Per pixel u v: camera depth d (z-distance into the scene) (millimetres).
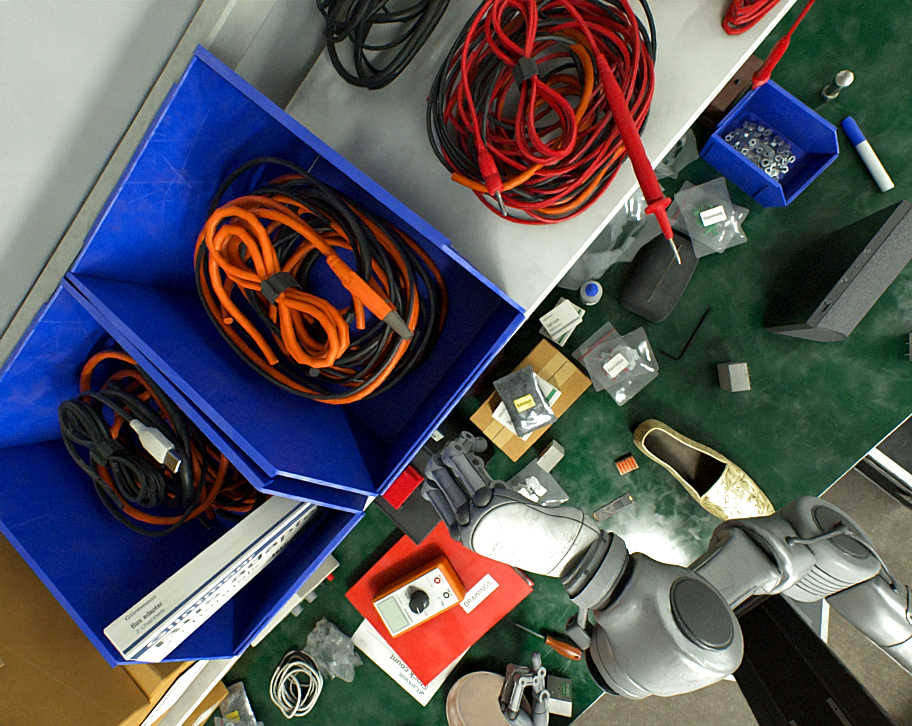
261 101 254
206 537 404
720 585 439
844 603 515
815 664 992
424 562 878
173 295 354
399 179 379
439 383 364
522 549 348
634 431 807
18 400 327
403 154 377
